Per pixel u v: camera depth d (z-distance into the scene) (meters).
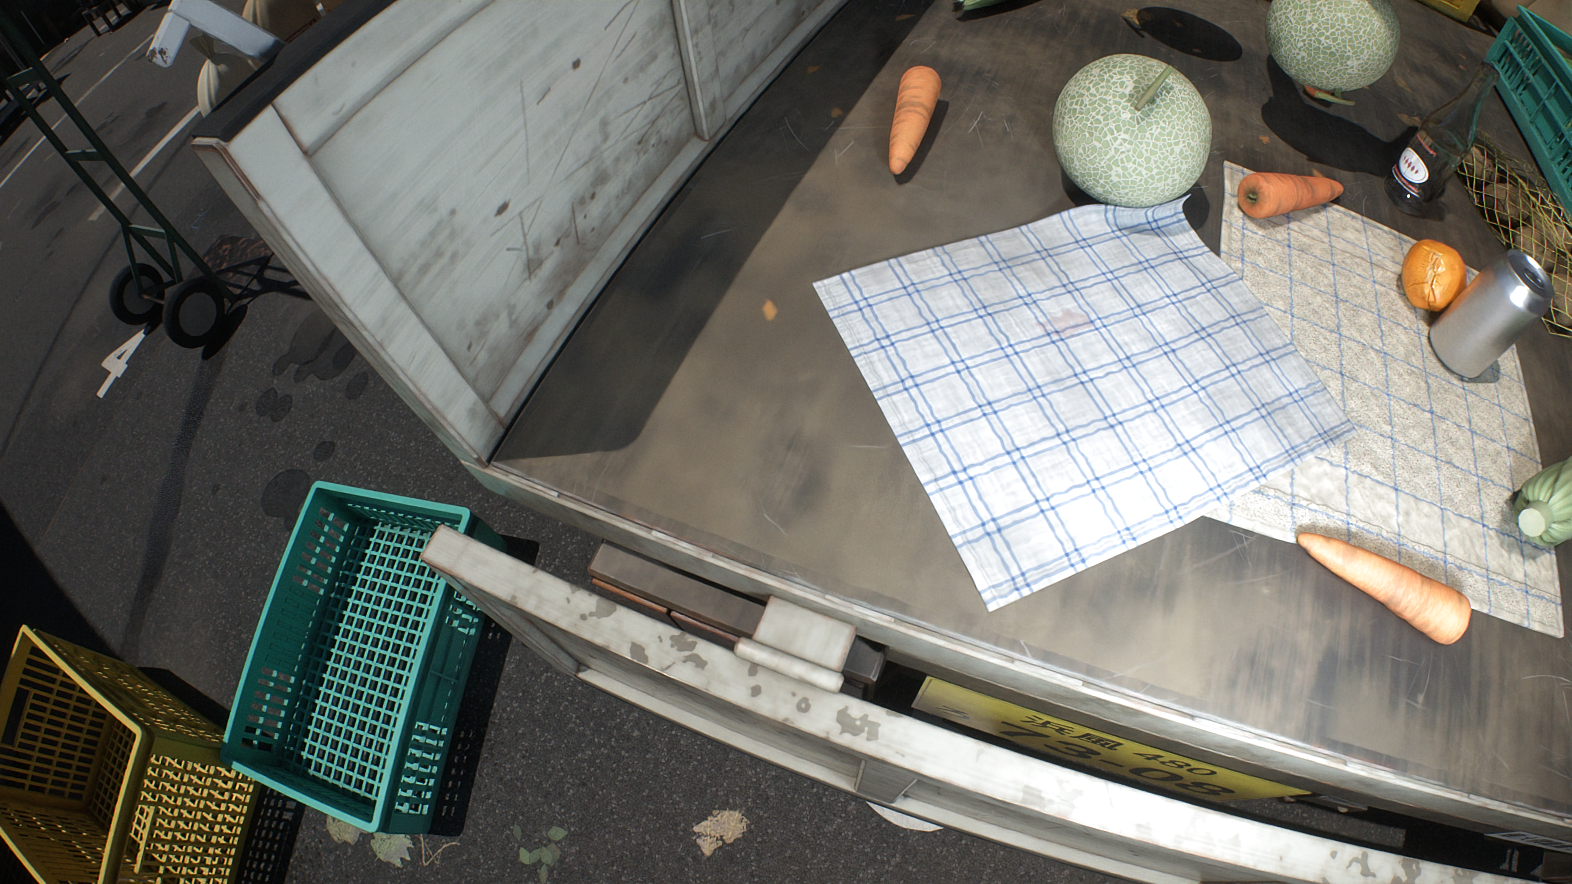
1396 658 0.394
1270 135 0.644
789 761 0.656
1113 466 0.454
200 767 0.902
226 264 1.483
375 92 0.267
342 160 0.270
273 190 0.229
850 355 0.493
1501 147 0.706
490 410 0.446
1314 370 0.493
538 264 0.458
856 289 0.518
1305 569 0.423
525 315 0.466
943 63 0.673
